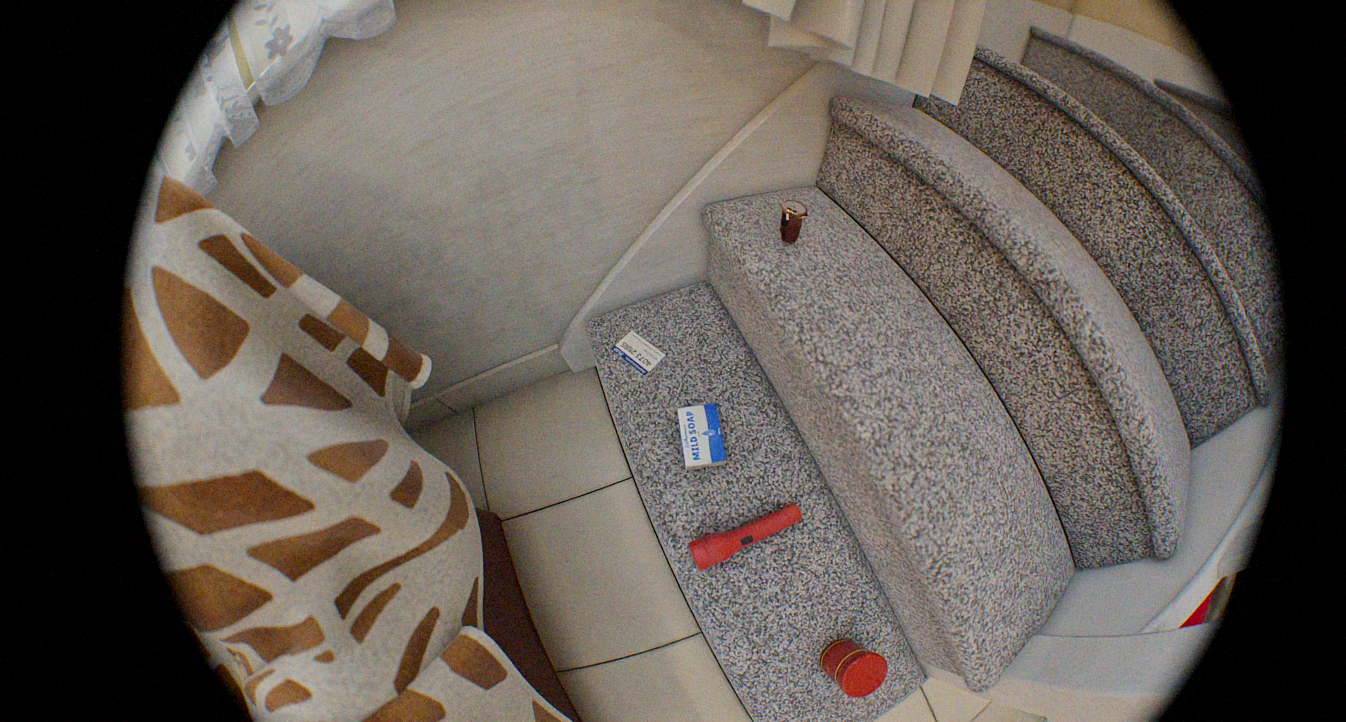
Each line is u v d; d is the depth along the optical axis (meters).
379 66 0.141
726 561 0.409
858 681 0.243
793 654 0.331
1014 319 0.294
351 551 0.129
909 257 0.436
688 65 0.330
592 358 0.747
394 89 0.176
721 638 0.348
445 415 0.672
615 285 0.593
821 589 0.384
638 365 0.567
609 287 0.590
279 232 0.170
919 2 0.172
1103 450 0.181
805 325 0.388
